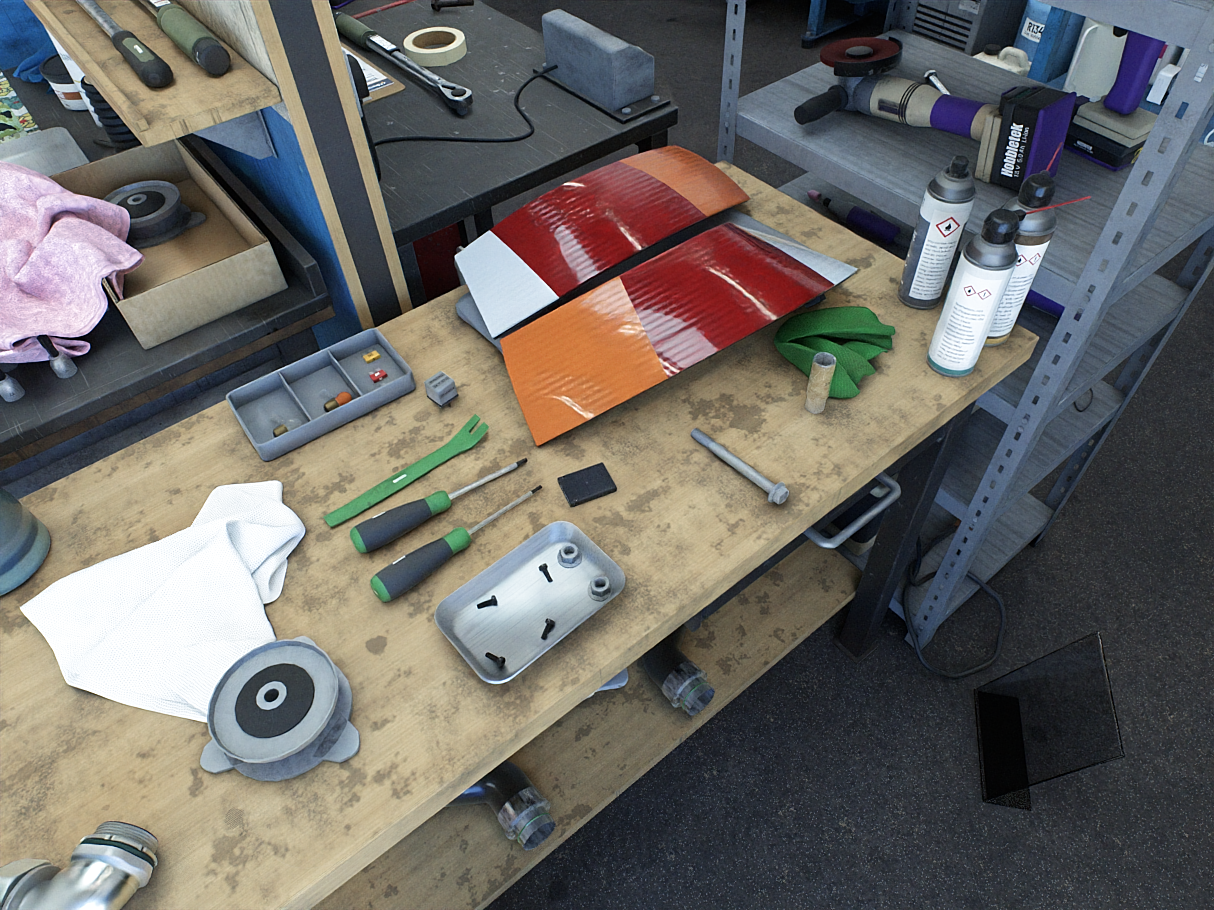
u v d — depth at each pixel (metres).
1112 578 1.773
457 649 0.757
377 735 0.734
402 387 1.008
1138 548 1.821
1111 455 1.998
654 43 3.632
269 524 0.871
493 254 1.082
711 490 0.905
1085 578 1.775
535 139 1.289
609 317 0.958
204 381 1.082
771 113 1.318
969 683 1.627
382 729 0.737
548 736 1.384
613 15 3.849
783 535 0.875
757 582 1.568
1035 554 1.820
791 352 1.005
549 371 0.955
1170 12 0.795
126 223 1.117
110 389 0.972
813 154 1.241
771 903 1.382
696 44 3.610
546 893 1.404
